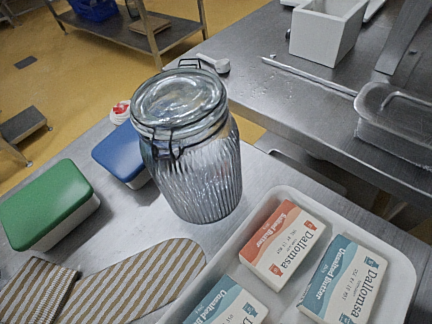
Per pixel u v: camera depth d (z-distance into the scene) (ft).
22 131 5.668
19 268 1.138
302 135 1.401
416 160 1.128
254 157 1.398
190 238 1.153
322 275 0.858
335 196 1.195
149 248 1.136
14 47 10.092
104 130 1.683
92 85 7.245
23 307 1.009
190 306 0.927
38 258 1.129
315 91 1.588
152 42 6.072
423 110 1.131
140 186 1.328
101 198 1.342
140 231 1.200
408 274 0.824
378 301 0.872
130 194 1.338
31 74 8.313
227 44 2.084
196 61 1.963
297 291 0.952
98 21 8.411
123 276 1.058
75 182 1.206
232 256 1.035
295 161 3.705
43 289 1.050
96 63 8.093
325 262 0.885
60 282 1.065
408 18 1.299
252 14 2.435
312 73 1.648
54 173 1.260
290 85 1.650
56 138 5.956
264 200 1.072
